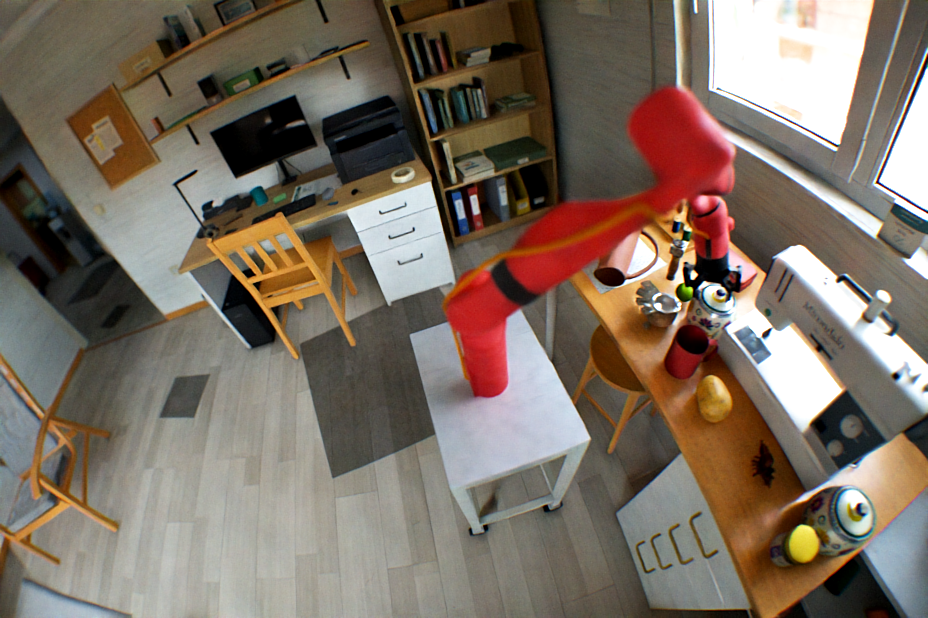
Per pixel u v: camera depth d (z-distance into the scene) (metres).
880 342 0.201
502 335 0.664
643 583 0.697
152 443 1.938
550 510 1.060
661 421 1.116
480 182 2.368
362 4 1.649
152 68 1.531
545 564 0.938
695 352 0.604
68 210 4.880
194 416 2.007
